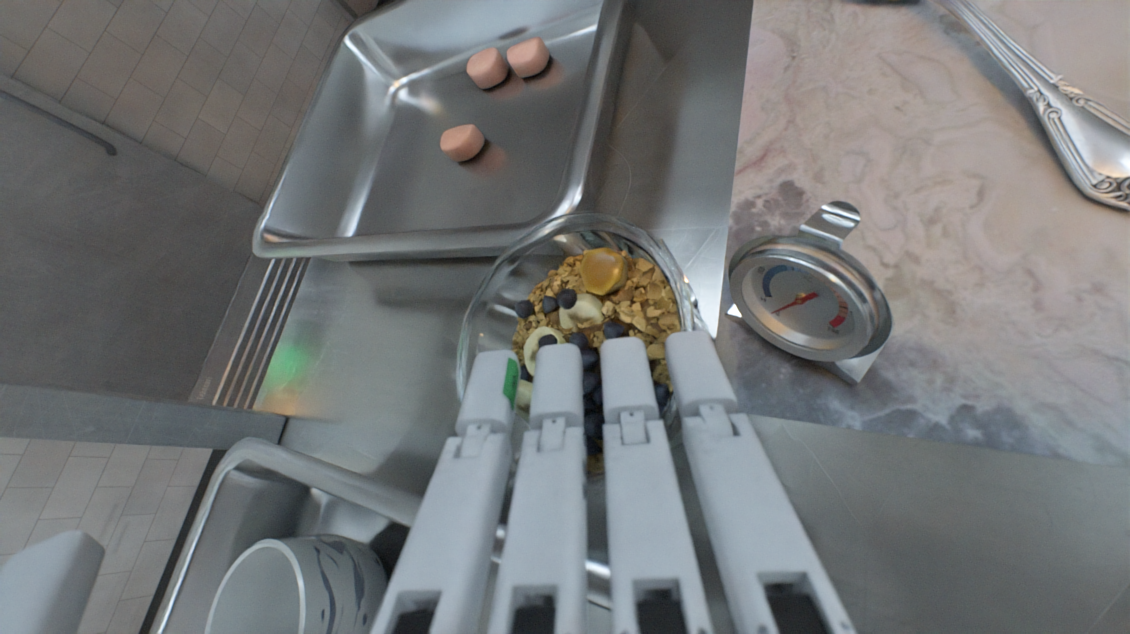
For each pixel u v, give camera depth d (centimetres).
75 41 138.9
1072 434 15.3
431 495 9.0
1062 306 16.6
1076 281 16.6
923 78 21.8
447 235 24.8
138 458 156.9
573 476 9.0
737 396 20.9
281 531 29.8
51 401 25.1
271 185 190.9
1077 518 14.7
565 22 35.7
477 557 8.0
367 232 40.4
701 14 30.2
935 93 21.3
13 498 132.4
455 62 41.9
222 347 123.9
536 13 35.8
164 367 112.2
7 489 131.3
